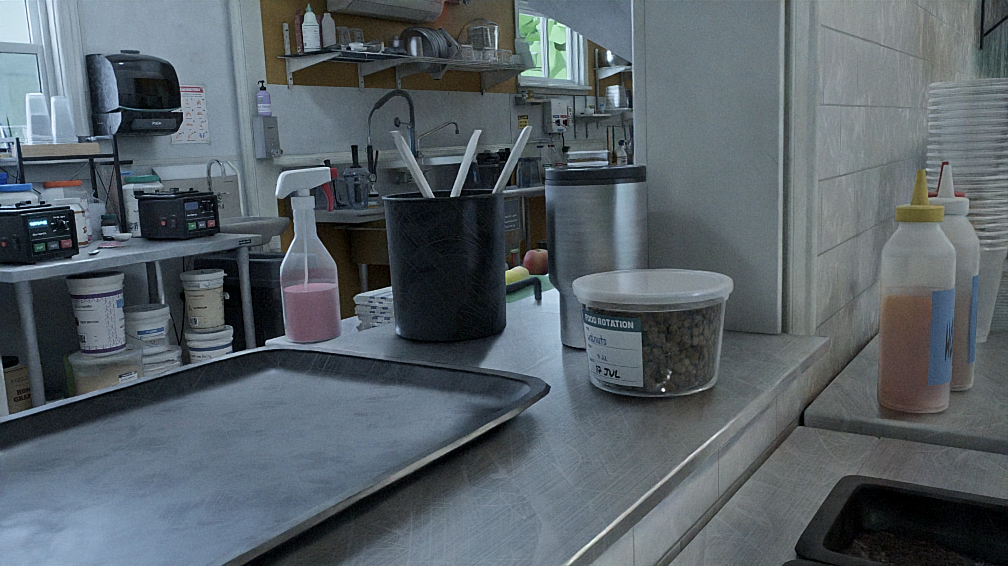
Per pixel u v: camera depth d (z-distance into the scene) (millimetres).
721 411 566
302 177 1313
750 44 741
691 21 766
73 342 3772
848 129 962
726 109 762
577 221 717
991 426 777
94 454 531
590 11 968
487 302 805
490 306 809
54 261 2910
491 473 478
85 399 596
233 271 3710
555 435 535
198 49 4216
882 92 1109
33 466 514
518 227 5737
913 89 1303
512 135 6561
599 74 7592
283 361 713
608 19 958
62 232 2947
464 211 779
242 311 3739
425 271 787
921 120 1383
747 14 738
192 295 3436
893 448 762
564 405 594
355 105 5137
